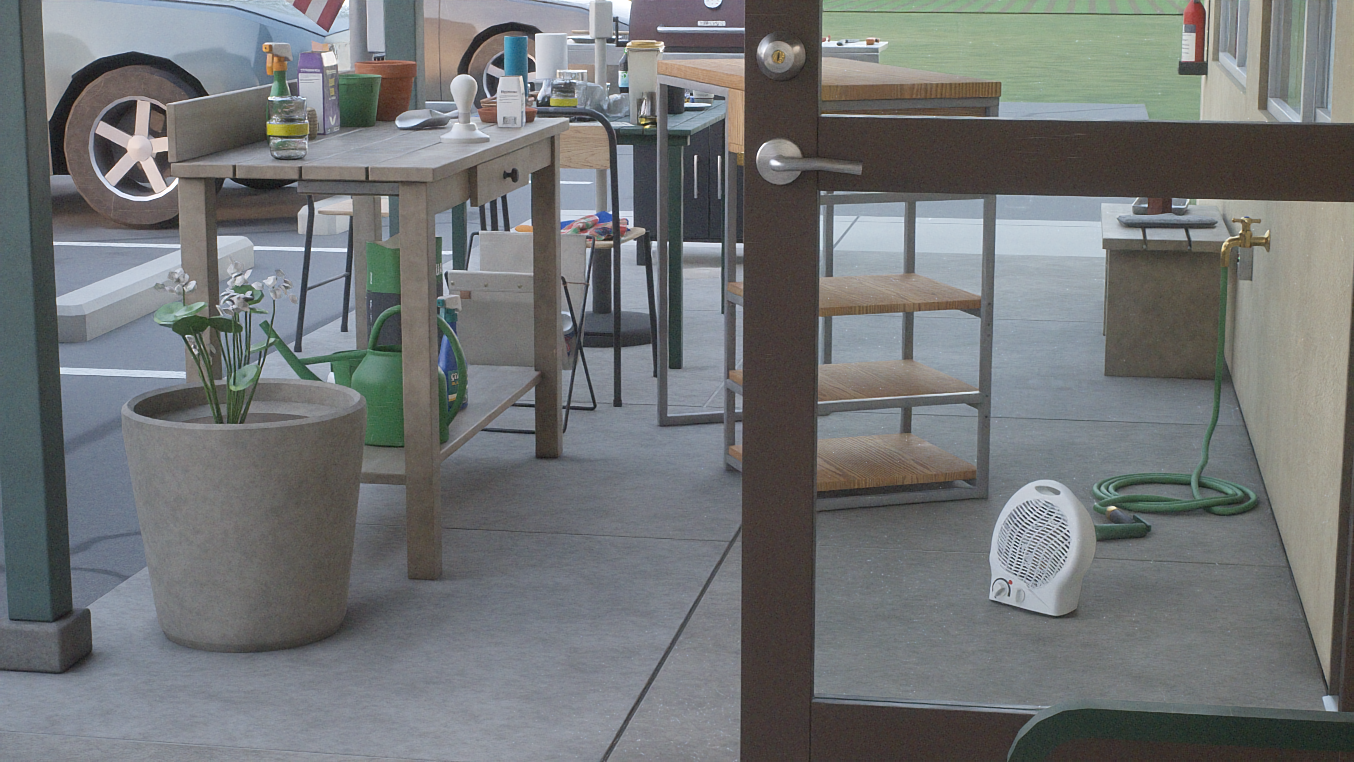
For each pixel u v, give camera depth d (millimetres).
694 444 6026
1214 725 2056
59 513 4175
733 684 4109
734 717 3936
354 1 6547
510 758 3740
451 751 3771
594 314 7590
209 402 4334
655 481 5622
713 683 4114
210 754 3754
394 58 6319
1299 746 2046
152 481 4222
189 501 4190
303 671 4177
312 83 5267
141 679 4130
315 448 4214
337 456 4264
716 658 4255
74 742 3807
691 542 5062
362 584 4735
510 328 6194
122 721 3909
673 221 6970
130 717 3930
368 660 4241
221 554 4212
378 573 4816
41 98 4043
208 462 4155
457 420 5245
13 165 4006
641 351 7354
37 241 4048
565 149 6404
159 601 4333
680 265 6993
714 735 3848
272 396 4573
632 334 7443
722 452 5934
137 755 3748
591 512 5322
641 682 4119
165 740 3818
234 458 4152
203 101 4793
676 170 6938
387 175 4593
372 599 4629
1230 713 2059
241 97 5009
